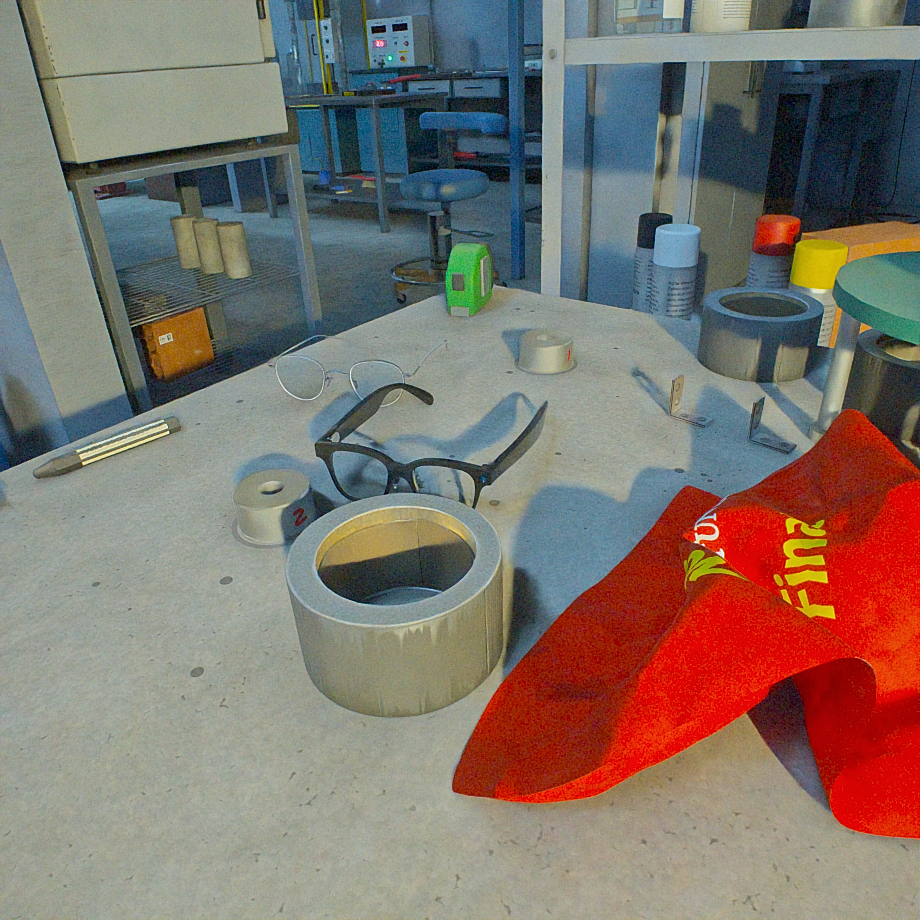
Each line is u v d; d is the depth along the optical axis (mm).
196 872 258
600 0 2378
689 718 231
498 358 687
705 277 2748
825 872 247
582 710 285
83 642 369
